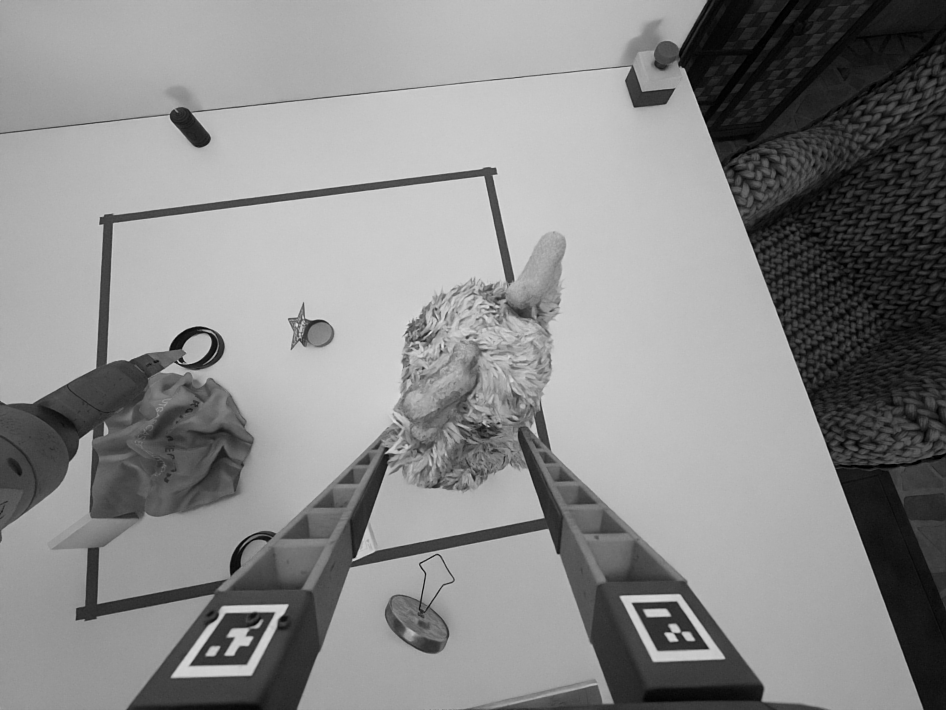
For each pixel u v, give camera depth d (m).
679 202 0.632
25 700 0.440
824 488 0.530
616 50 0.664
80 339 0.543
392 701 0.453
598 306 0.583
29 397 0.521
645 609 0.075
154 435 0.454
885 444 0.759
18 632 0.456
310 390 0.537
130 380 0.277
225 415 0.487
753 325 0.585
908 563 1.241
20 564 0.473
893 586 1.223
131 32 0.515
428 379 0.130
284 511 0.499
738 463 0.534
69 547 0.443
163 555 0.481
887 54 1.781
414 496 0.509
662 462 0.531
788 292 1.072
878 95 0.847
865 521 1.268
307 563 0.095
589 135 0.658
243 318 0.559
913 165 0.903
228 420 0.486
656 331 0.577
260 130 0.637
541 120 0.662
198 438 0.478
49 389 0.525
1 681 0.444
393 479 0.513
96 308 0.554
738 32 1.127
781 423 0.550
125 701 0.444
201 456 0.466
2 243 0.573
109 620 0.462
